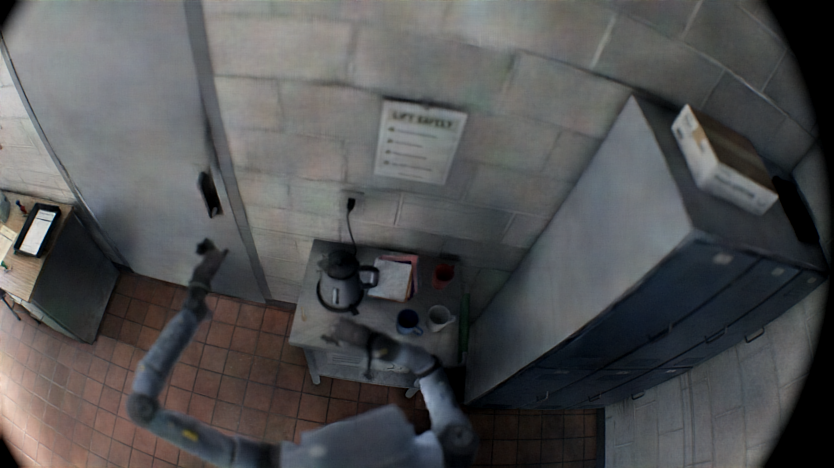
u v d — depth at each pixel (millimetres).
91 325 1928
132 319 2115
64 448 1500
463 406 2115
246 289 2185
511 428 2053
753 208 691
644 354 1169
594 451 1973
